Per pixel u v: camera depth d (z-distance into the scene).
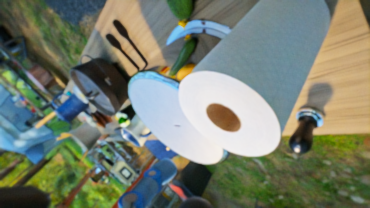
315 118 0.423
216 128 0.256
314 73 0.379
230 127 0.250
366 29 0.294
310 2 0.281
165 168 0.194
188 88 0.235
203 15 0.434
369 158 1.346
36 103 7.452
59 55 3.503
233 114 0.264
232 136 0.247
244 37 0.229
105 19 0.648
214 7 0.407
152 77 0.368
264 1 0.298
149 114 0.483
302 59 0.232
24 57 4.862
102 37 0.731
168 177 0.193
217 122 0.255
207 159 0.462
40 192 0.074
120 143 5.225
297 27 0.245
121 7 0.567
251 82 0.185
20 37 3.889
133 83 0.426
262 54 0.207
